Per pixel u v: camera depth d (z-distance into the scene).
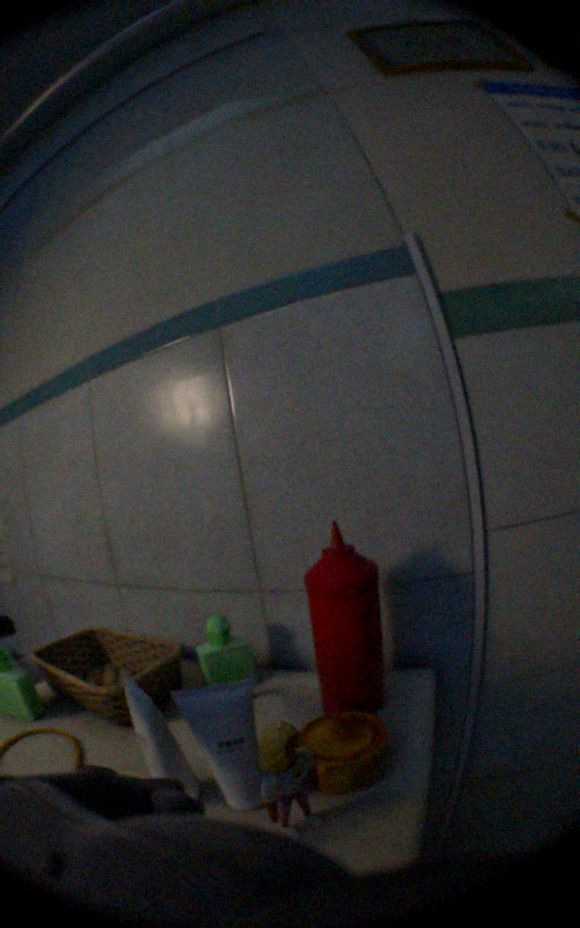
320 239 0.475
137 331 0.611
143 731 0.215
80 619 0.689
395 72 0.384
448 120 0.369
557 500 0.354
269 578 0.506
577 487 0.341
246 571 0.521
